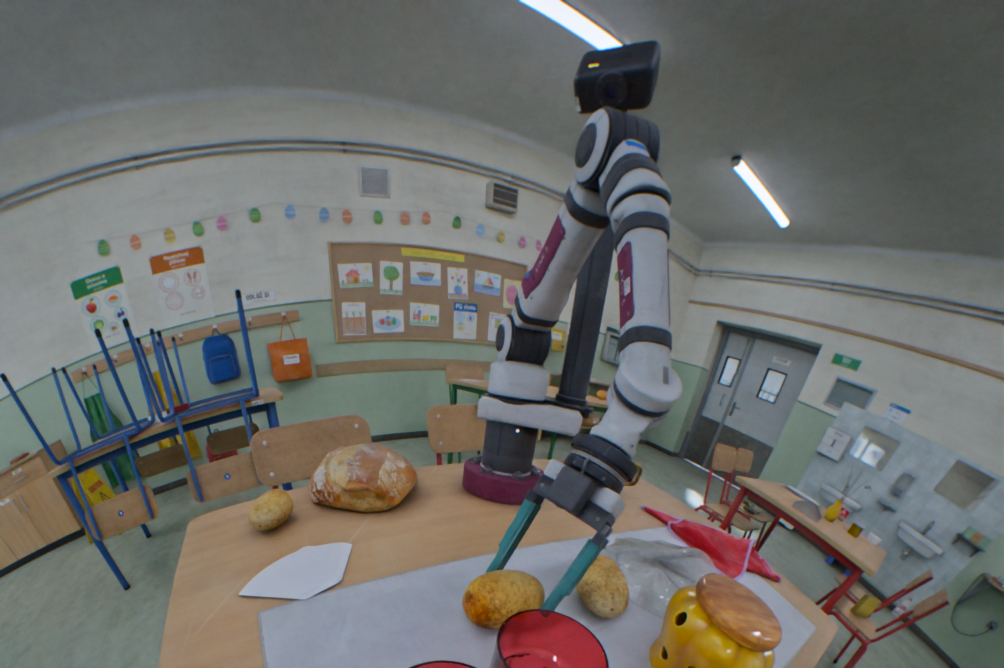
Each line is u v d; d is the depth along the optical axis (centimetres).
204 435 237.2
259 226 121.3
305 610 38.3
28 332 105.3
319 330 202.5
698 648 23.9
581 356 37.7
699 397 287.9
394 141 87.1
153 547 183.7
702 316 209.4
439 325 222.4
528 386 41.7
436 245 162.1
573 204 14.5
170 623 38.3
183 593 42.3
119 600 148.8
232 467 125.1
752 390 222.7
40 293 91.0
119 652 123.6
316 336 205.9
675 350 268.8
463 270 182.9
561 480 25.3
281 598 40.1
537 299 28.3
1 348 101.1
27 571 193.8
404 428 299.1
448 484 62.5
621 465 22.6
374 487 49.4
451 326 225.1
